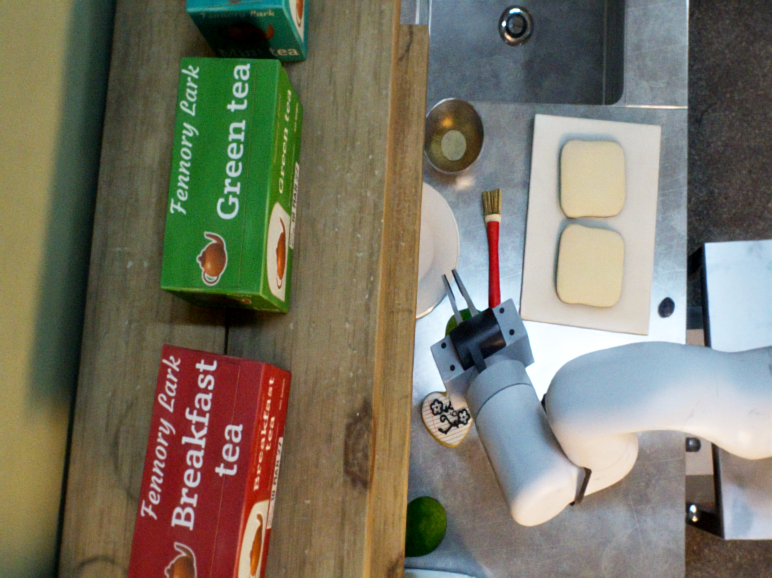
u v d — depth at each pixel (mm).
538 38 1579
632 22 1360
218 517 472
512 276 1327
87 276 590
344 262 560
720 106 2223
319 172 571
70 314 567
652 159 1309
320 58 583
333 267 561
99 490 559
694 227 2188
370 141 570
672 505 1250
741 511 1251
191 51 595
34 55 510
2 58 476
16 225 497
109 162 591
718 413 694
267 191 495
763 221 2168
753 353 720
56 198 543
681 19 1350
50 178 534
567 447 745
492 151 1359
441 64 1596
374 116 572
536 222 1318
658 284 1297
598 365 727
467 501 1288
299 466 545
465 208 1351
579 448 733
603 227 1304
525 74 1573
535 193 1324
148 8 604
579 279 1286
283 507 543
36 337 525
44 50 521
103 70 602
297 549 538
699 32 2258
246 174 498
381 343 571
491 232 1321
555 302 1297
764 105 2209
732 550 2068
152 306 573
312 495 541
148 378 566
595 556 1253
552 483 760
